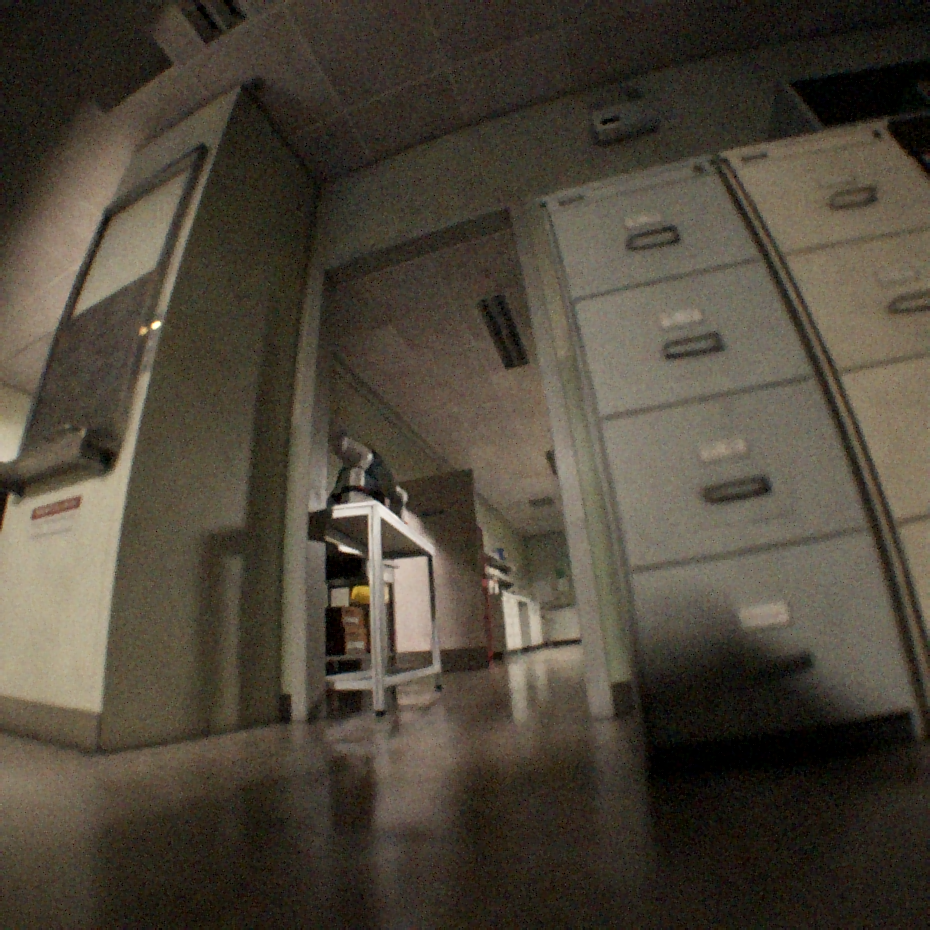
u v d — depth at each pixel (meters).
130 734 1.052
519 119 2.268
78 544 1.224
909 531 0.658
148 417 1.328
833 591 0.678
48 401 1.545
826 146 0.938
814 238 0.878
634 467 0.866
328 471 3.932
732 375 0.854
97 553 1.177
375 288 3.592
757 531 0.753
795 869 0.346
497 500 9.247
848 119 1.444
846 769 0.545
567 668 3.336
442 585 4.596
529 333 4.291
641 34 1.915
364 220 2.381
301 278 2.347
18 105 0.071
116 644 1.084
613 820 0.549
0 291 0.072
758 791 0.550
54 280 3.003
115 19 0.096
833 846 0.366
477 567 4.544
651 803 0.586
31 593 1.247
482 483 8.212
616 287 1.005
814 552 0.708
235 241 1.856
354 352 4.369
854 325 0.795
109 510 1.214
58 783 0.702
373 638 1.815
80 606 1.137
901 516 0.670
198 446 1.513
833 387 0.793
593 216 1.092
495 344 4.449
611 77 2.131
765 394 0.820
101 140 2.138
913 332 0.748
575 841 0.502
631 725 1.126
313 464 1.966
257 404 1.859
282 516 1.890
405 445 5.710
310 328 2.221
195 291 1.595
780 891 0.319
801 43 1.838
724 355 0.872
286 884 0.425
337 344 4.227
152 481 1.306
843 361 0.783
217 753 1.054
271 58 1.928
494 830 0.563
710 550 0.771
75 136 0.089
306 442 1.987
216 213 1.753
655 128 1.942
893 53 1.641
